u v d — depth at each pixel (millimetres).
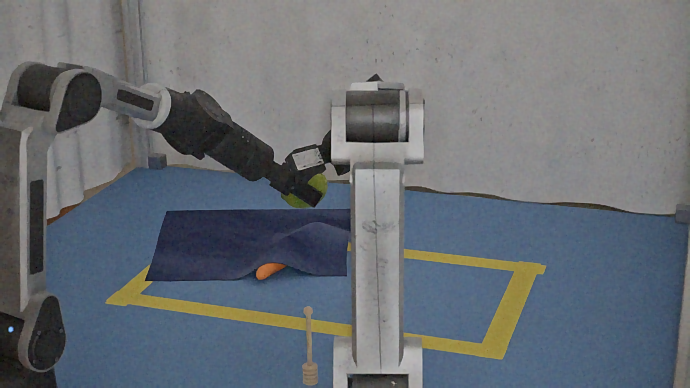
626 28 1949
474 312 1671
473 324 1635
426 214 2046
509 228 1978
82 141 2157
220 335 1612
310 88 2164
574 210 2055
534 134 2052
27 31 1927
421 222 2009
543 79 2012
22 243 1242
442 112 2101
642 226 1979
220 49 2201
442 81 2080
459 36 2046
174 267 1834
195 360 1544
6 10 1858
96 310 1692
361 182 1080
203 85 2238
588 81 2008
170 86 2271
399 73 2106
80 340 1602
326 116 2179
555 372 1500
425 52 2087
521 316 1657
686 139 1984
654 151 1993
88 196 2944
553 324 1631
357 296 1115
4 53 1855
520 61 2016
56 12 1995
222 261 1855
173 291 1752
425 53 2088
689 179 2008
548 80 2011
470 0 2021
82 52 2111
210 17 2180
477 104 2087
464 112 2096
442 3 2031
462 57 2060
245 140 1515
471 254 1873
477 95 2081
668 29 1915
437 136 2123
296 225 1999
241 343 1589
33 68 1267
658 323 1629
